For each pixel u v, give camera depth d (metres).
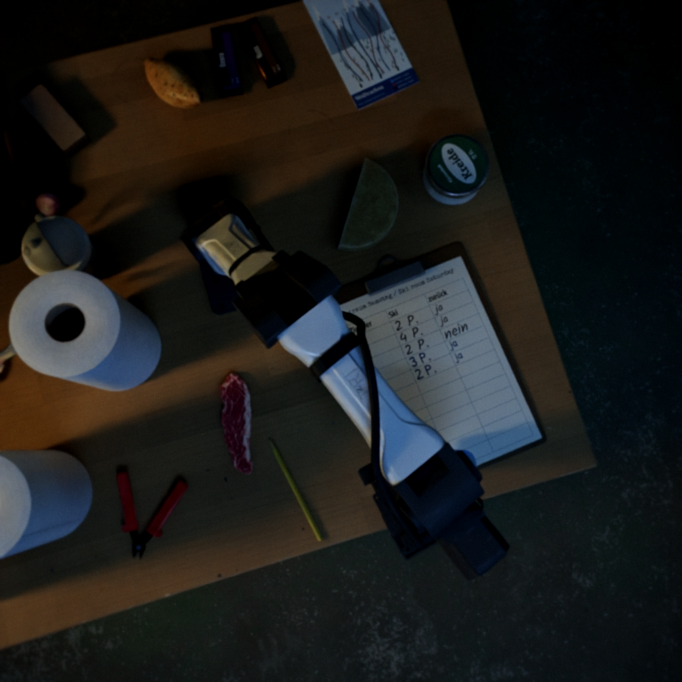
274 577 1.828
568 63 2.030
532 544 1.858
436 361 1.140
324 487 1.113
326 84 1.198
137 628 1.804
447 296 1.154
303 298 0.795
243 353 1.137
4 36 1.991
